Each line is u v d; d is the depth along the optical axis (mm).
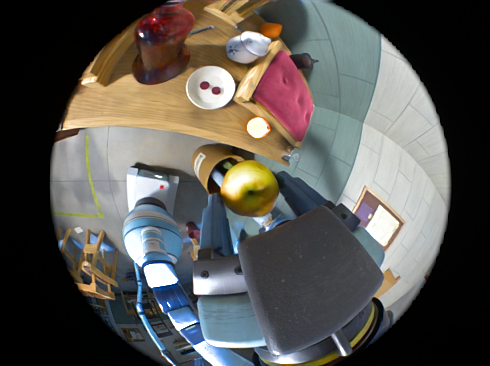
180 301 138
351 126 405
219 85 166
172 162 807
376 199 304
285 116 300
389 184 223
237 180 102
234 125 273
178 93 123
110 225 318
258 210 108
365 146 354
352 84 144
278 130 387
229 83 169
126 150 385
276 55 132
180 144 783
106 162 231
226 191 104
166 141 666
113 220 364
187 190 1075
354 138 409
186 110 163
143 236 279
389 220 192
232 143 304
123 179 438
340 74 143
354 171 440
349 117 397
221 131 258
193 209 1256
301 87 253
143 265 165
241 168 105
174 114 149
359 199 404
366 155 359
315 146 632
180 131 182
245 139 328
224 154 716
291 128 373
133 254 213
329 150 562
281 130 399
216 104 190
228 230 92
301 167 719
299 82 233
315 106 572
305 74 290
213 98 182
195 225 1288
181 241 565
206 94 164
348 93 221
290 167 779
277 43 91
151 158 622
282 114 288
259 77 171
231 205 107
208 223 74
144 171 547
